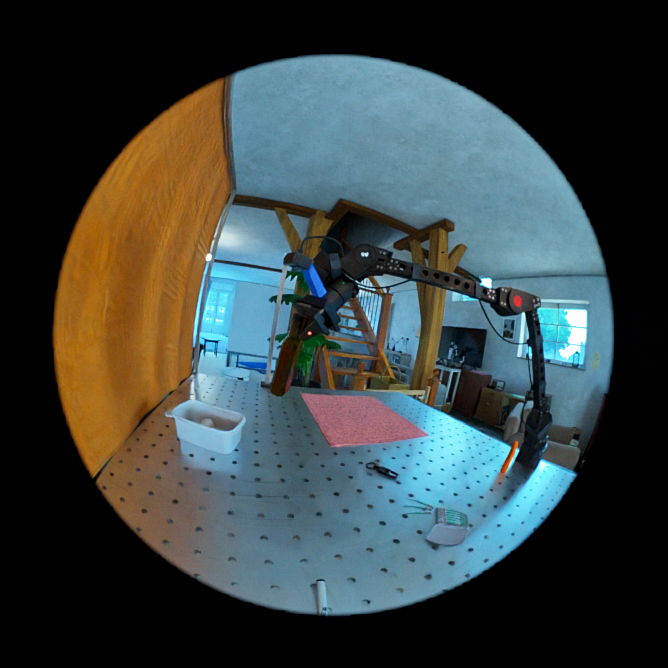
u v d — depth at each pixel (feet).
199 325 2.872
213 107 0.822
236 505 0.844
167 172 0.904
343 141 4.032
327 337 9.103
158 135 0.493
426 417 2.811
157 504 0.559
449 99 1.626
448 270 7.466
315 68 1.437
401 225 8.036
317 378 9.115
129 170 0.468
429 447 1.896
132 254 0.913
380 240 11.817
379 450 1.808
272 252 15.385
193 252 2.110
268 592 0.305
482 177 3.773
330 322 1.431
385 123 3.089
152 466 0.823
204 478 0.966
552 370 6.646
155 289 1.424
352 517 0.928
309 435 1.956
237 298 8.526
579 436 3.407
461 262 10.426
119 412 0.872
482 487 1.107
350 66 1.338
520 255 6.902
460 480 1.266
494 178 3.544
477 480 1.220
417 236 8.479
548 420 1.170
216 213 2.539
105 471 0.467
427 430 2.343
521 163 2.333
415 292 19.452
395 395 3.872
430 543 0.660
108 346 0.785
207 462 1.136
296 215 8.620
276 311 3.148
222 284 30.061
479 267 10.197
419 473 1.427
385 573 0.501
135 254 0.953
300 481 1.224
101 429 0.604
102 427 0.620
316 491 1.144
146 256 1.131
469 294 1.382
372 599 0.306
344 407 2.862
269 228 10.826
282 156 4.833
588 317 4.706
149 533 0.321
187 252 1.964
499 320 10.649
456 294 15.026
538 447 1.132
